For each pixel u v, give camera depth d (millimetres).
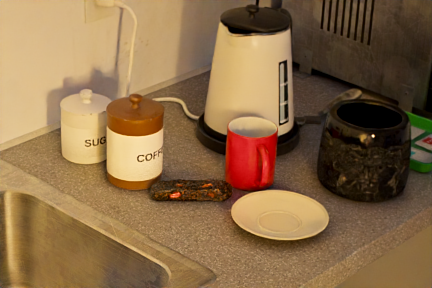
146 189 1815
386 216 1751
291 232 1692
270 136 1768
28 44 1893
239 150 1779
